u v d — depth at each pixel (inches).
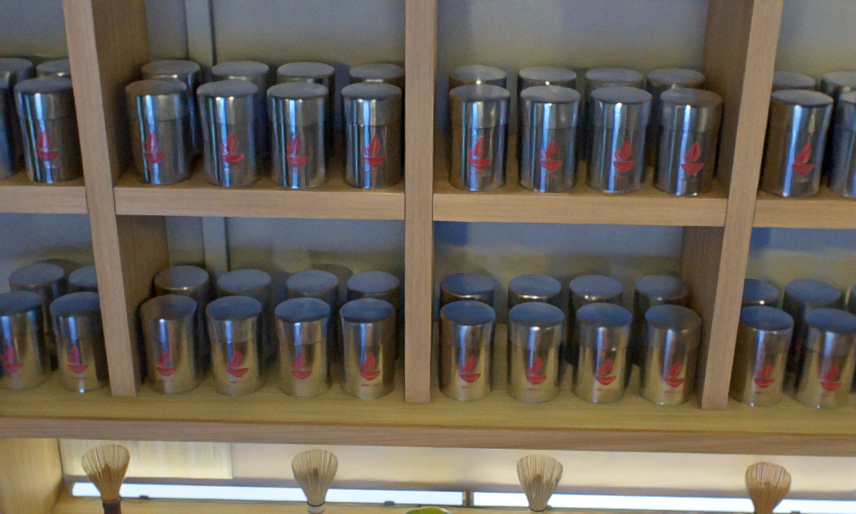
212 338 53.46
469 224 58.92
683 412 53.46
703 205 49.35
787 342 52.79
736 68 48.24
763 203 49.24
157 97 48.30
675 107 48.02
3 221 59.31
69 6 46.37
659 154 49.49
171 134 49.22
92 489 62.46
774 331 52.23
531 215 49.75
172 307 53.63
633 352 57.31
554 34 54.64
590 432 51.95
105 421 52.37
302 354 53.21
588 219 49.76
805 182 49.24
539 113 48.17
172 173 49.91
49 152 49.45
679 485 62.66
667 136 48.79
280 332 53.14
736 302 51.23
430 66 47.03
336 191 49.56
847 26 54.12
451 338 52.90
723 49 50.64
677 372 53.15
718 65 51.54
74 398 54.02
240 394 54.30
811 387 53.62
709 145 48.70
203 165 50.34
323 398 54.25
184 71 51.53
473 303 54.34
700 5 53.89
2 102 49.35
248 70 51.72
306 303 54.14
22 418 52.44
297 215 50.03
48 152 49.44
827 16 53.95
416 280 51.17
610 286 56.12
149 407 53.38
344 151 49.83
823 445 51.92
